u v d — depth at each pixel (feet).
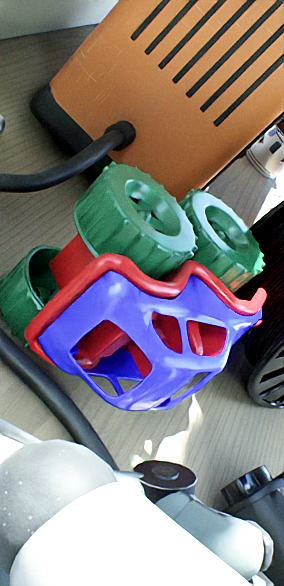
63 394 1.108
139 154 1.584
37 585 0.293
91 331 1.123
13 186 1.321
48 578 0.291
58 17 2.049
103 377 1.265
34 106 1.608
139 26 1.465
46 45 2.026
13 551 0.317
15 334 1.168
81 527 0.303
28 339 1.106
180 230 1.123
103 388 1.246
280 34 1.390
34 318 1.083
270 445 1.520
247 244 1.295
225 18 1.410
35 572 0.297
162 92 1.511
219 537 0.435
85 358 1.161
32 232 1.390
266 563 0.446
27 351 1.167
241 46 1.424
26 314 1.147
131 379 1.208
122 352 1.259
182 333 1.072
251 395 1.476
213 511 0.455
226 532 0.436
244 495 1.199
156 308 1.039
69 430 1.102
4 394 1.070
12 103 1.661
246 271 1.213
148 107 1.534
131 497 0.326
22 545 0.315
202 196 1.278
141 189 1.141
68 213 1.529
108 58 1.514
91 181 1.695
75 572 0.287
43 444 0.345
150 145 1.568
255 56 1.421
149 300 1.030
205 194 1.295
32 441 0.368
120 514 0.310
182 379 1.070
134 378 1.213
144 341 1.022
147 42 1.476
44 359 1.123
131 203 1.115
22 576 0.303
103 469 0.344
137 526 0.305
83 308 1.033
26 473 0.327
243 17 1.399
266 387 1.488
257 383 1.419
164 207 1.155
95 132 1.593
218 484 1.305
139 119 1.551
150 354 1.022
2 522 0.320
